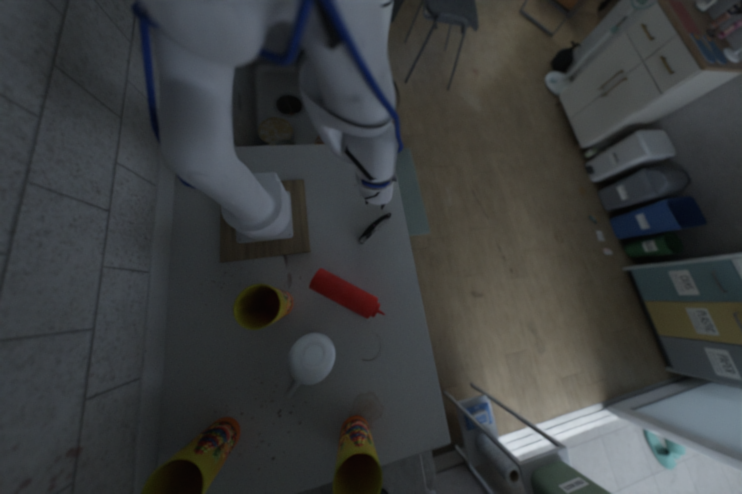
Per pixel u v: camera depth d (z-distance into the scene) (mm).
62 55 327
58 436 271
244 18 144
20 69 278
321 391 460
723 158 1452
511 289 1547
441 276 1487
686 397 1408
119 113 406
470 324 1434
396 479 471
